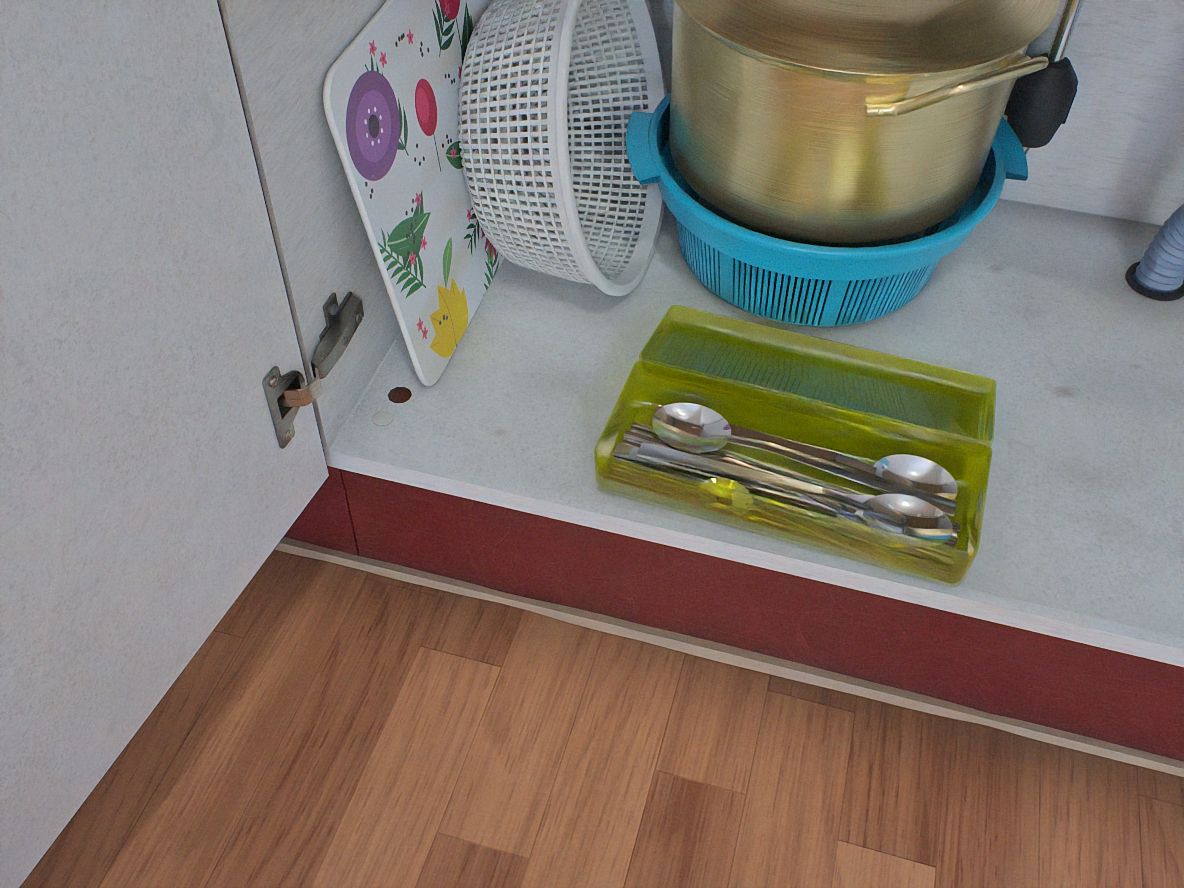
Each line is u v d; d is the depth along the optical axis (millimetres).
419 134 799
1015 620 742
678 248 978
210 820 820
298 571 966
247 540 736
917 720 884
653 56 961
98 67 501
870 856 812
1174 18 889
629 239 978
